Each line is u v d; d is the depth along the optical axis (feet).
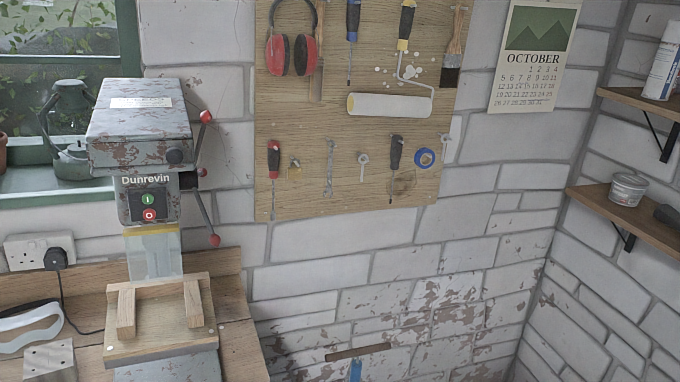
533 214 5.896
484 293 6.238
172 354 2.917
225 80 3.930
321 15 3.823
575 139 5.564
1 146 3.945
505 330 6.735
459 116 4.895
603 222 5.460
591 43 5.036
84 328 3.889
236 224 4.591
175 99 2.900
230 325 4.052
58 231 3.984
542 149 5.460
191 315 2.978
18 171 4.156
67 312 4.038
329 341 5.661
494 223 5.733
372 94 4.140
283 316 5.258
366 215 5.039
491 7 4.457
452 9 4.249
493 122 5.064
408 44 4.254
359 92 4.297
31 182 3.992
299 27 3.868
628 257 5.194
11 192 3.813
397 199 4.972
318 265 5.115
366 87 4.299
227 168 4.272
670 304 4.793
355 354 5.302
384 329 5.943
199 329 3.012
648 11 4.769
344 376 6.018
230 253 4.578
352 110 4.083
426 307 5.980
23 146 4.232
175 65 3.787
